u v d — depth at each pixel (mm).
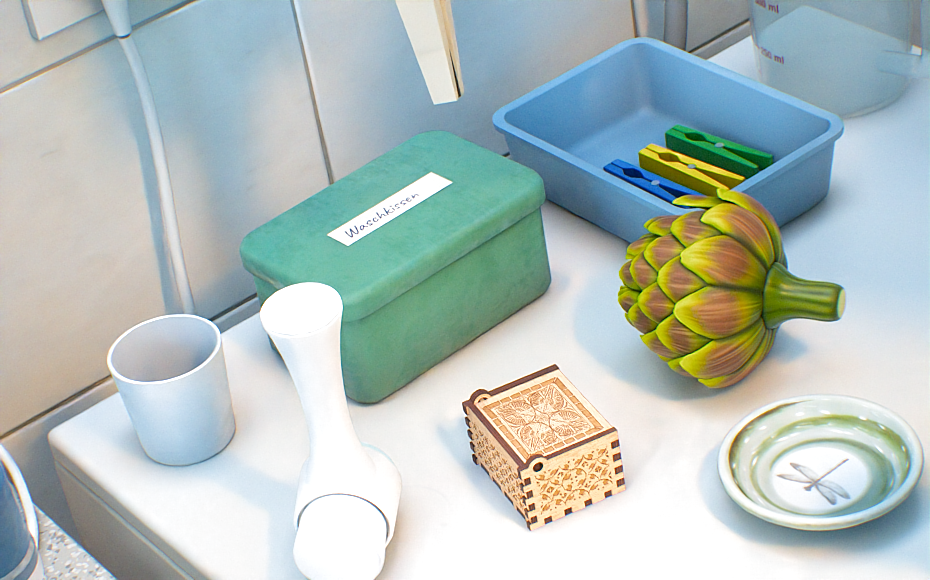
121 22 1137
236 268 1288
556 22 1377
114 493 1114
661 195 1233
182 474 1114
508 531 1039
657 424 1088
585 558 1014
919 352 1103
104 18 1162
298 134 1278
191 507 1091
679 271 1050
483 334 1174
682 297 1049
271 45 1240
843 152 1268
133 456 1133
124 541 1138
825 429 1047
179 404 1091
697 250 1045
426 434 1110
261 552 1054
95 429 1157
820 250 1190
